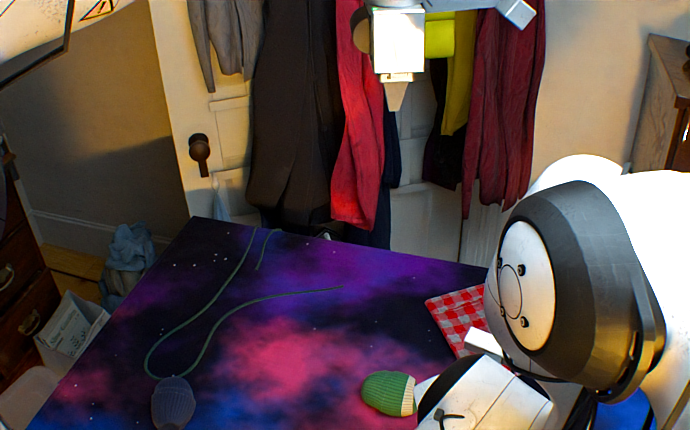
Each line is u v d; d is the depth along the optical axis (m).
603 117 1.513
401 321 1.119
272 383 1.014
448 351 1.054
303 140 1.377
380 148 1.357
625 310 0.250
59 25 0.298
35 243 2.012
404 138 1.633
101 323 1.966
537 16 1.118
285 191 1.457
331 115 1.390
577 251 0.262
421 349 1.061
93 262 2.572
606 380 0.268
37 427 0.931
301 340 1.092
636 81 1.417
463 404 0.624
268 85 1.304
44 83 2.103
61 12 0.289
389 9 0.543
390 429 0.928
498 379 0.633
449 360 1.037
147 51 1.868
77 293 2.408
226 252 1.305
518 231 0.299
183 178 1.535
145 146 2.125
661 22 1.298
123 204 2.357
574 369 0.273
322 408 0.968
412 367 1.029
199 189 1.567
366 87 1.276
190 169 1.525
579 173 0.383
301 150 1.384
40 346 1.848
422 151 1.692
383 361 1.044
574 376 0.277
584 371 0.270
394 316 1.131
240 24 1.272
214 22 1.241
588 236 0.262
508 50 1.168
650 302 0.249
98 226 2.481
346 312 1.145
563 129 1.578
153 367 1.047
